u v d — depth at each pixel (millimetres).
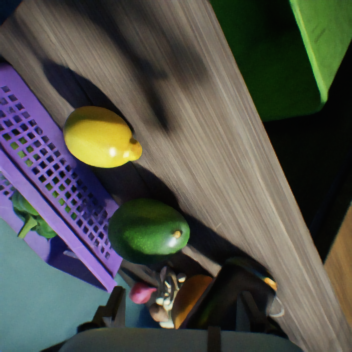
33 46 313
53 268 596
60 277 604
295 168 459
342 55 555
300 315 346
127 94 276
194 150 272
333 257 348
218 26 217
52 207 365
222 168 265
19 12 290
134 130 304
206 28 209
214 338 133
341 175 416
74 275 485
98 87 293
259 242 303
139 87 261
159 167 320
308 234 297
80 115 277
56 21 268
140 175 357
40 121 371
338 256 356
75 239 374
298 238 285
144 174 346
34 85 362
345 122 490
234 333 140
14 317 552
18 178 337
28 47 319
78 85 311
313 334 356
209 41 211
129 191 395
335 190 404
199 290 389
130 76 259
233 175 263
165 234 304
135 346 128
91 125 272
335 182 404
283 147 518
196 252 395
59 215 370
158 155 308
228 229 320
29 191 344
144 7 208
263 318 192
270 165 257
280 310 365
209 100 227
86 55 274
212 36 213
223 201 294
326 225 371
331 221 372
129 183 381
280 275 318
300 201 401
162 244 307
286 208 272
